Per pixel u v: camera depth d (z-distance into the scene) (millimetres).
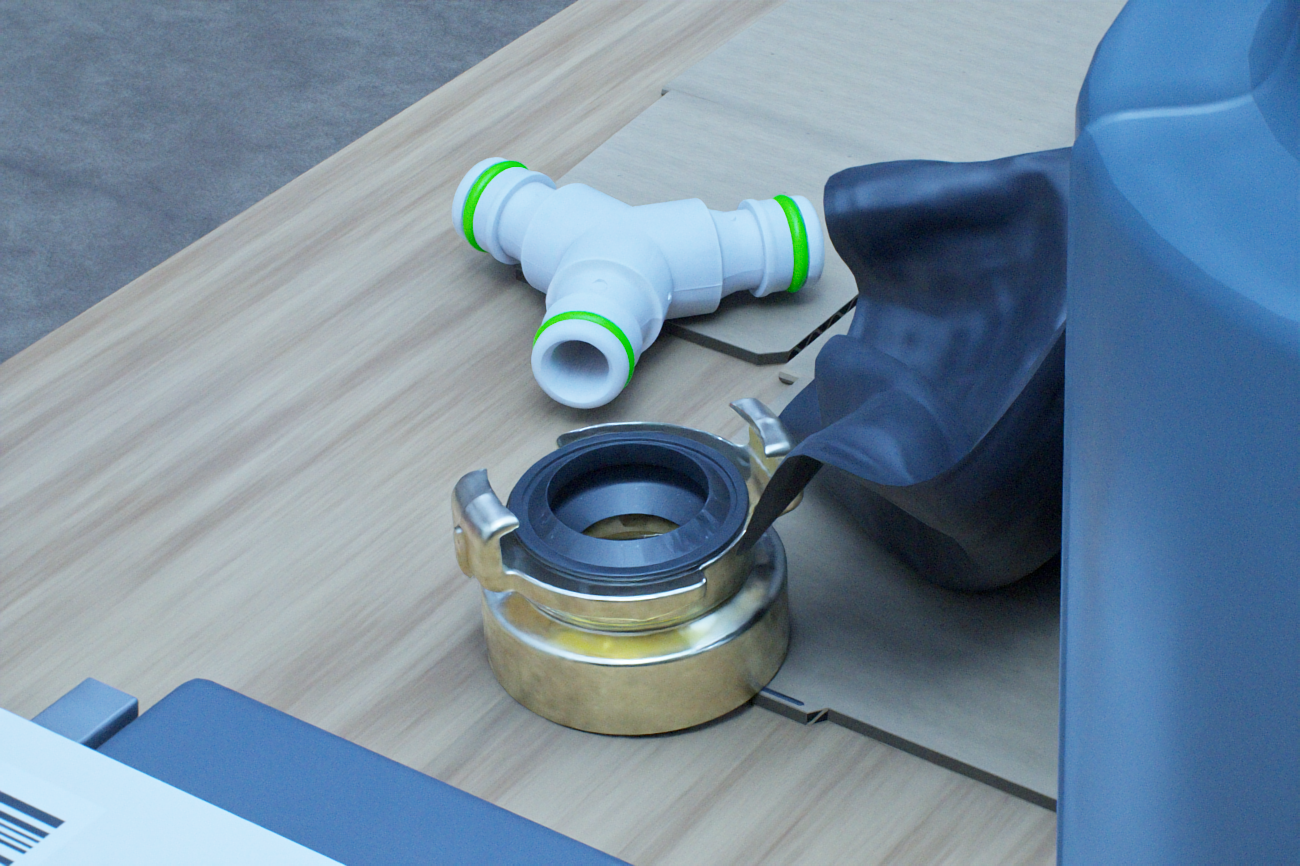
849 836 518
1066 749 255
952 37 740
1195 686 225
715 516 534
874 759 534
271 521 583
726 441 552
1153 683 231
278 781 405
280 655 552
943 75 724
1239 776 224
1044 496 515
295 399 616
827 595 565
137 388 617
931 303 588
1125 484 228
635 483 554
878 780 530
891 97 715
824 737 538
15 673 546
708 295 629
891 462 504
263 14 2510
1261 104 226
